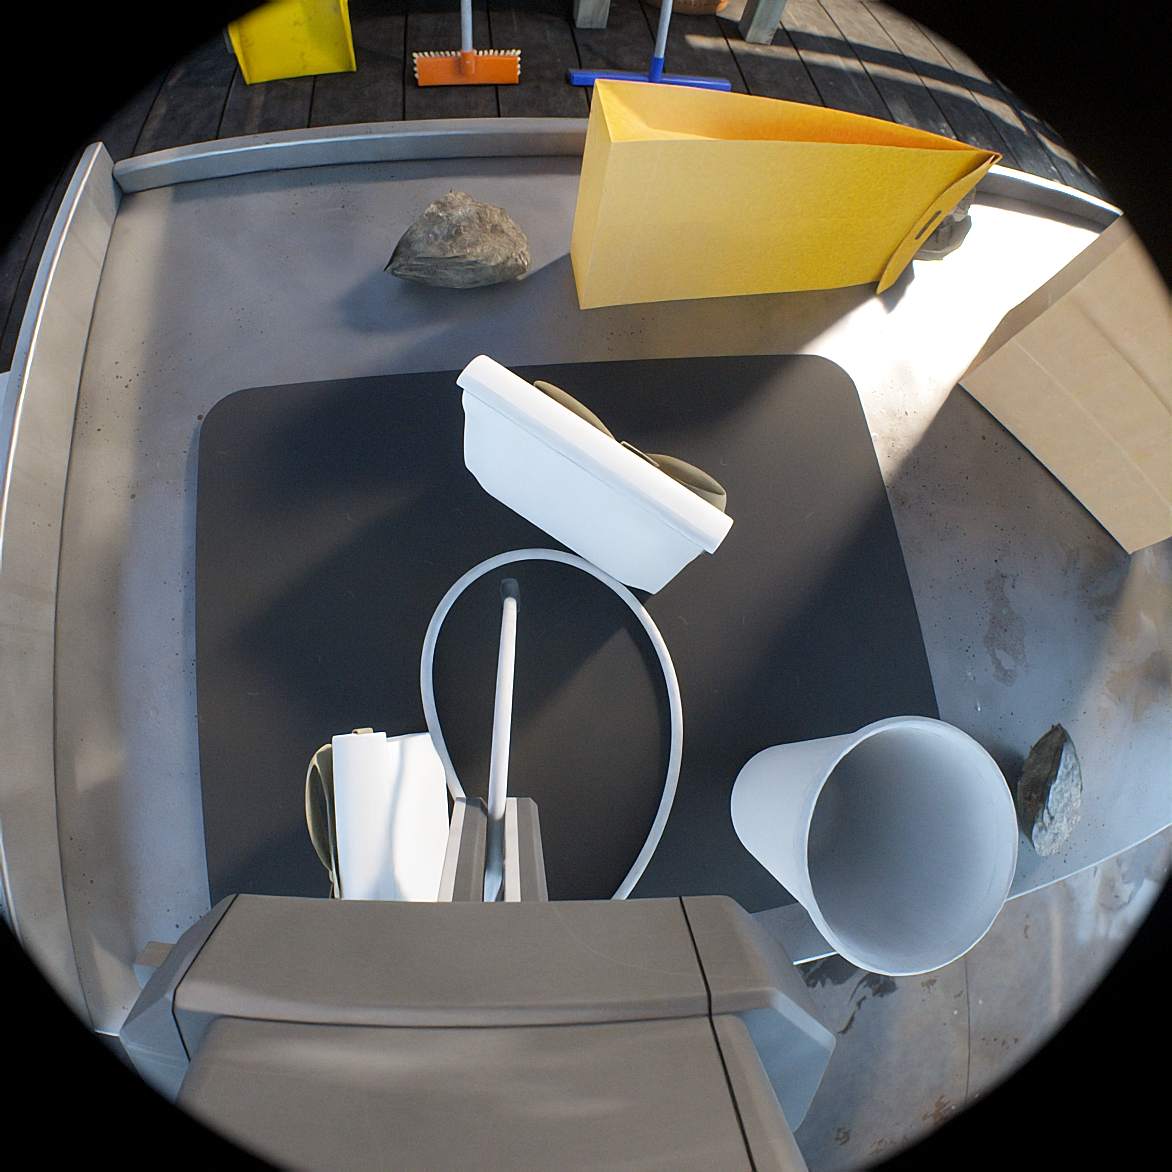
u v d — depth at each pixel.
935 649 0.278
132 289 0.274
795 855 0.159
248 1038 0.069
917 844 0.202
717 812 0.245
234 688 0.234
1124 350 0.235
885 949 0.165
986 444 0.310
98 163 0.253
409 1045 0.072
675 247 0.265
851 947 0.159
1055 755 0.250
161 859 0.219
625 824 0.240
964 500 0.299
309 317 0.281
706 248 0.269
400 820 0.176
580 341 0.294
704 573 0.268
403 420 0.269
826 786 0.251
